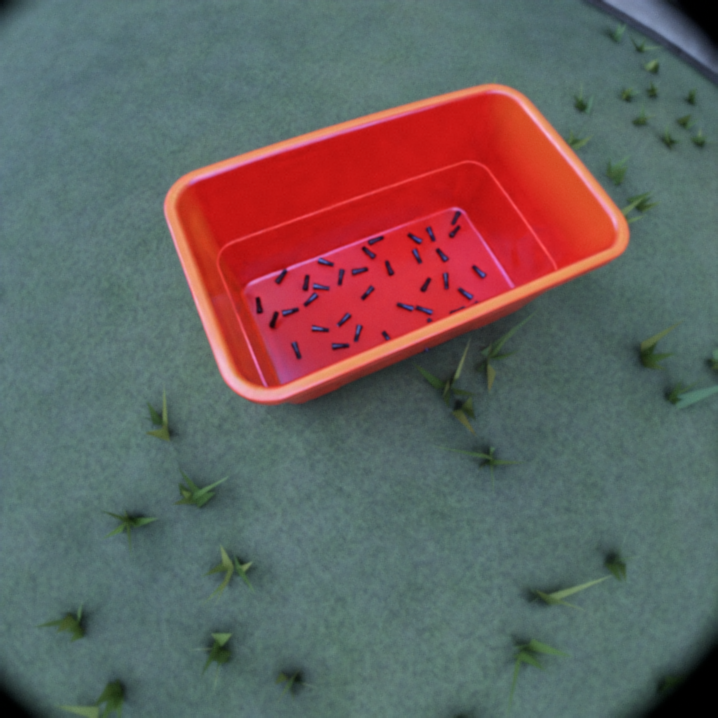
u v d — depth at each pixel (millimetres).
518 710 494
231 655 516
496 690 504
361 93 860
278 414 627
